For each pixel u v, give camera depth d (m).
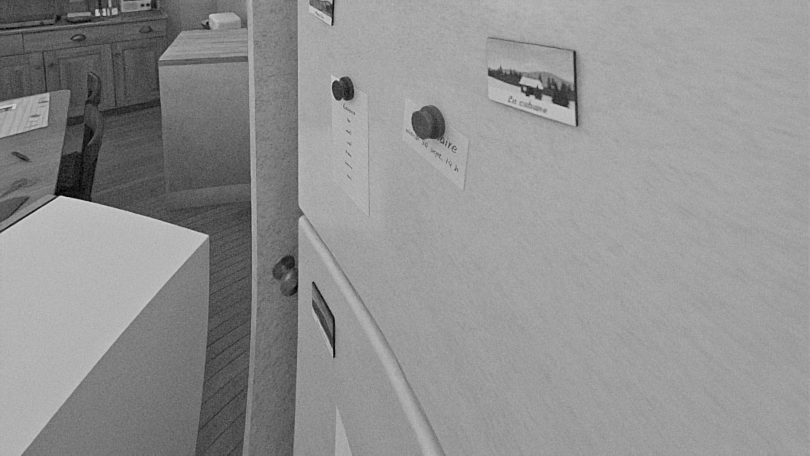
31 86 3.428
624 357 0.301
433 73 0.416
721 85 0.235
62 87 3.524
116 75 3.692
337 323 0.655
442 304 0.439
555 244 0.322
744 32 0.226
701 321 0.265
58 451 0.921
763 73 0.225
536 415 0.365
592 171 0.291
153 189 2.775
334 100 0.604
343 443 0.658
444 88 0.405
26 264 1.165
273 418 1.005
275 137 0.894
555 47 0.302
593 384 0.321
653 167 0.262
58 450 0.920
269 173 0.901
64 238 1.220
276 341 0.980
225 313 1.960
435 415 0.472
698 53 0.239
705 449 0.284
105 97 3.681
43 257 1.174
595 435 0.330
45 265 1.151
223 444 1.623
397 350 0.519
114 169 3.001
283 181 0.922
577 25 0.288
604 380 0.315
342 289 0.635
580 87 0.291
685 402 0.283
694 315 0.266
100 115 1.844
